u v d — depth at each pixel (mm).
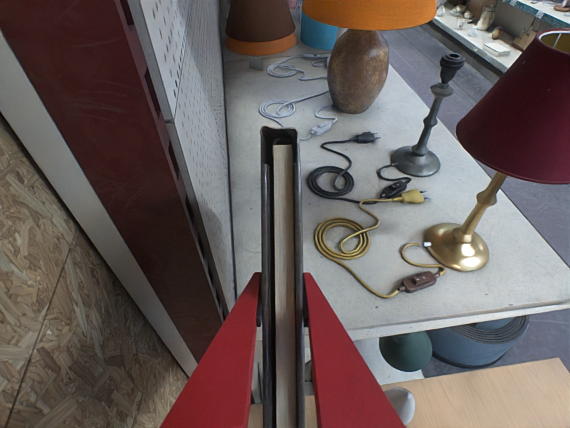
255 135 841
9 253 177
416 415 526
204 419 92
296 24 1399
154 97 201
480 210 504
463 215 635
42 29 149
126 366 306
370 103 868
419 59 3293
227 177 703
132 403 309
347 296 525
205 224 303
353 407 95
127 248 269
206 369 109
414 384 557
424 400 540
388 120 871
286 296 144
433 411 529
